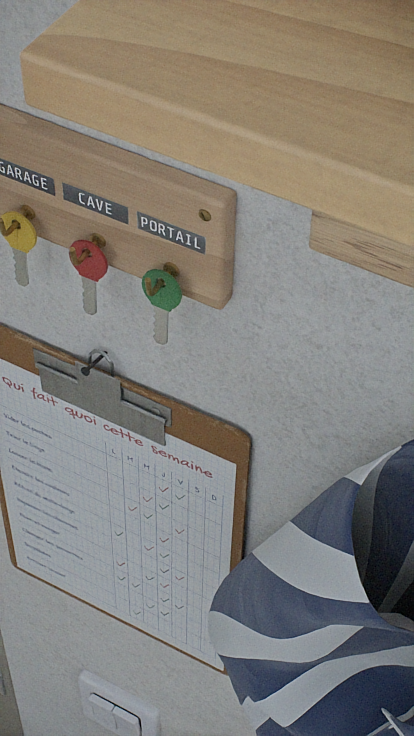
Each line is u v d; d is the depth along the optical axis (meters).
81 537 0.908
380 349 0.621
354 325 0.619
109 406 0.765
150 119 0.318
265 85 0.317
